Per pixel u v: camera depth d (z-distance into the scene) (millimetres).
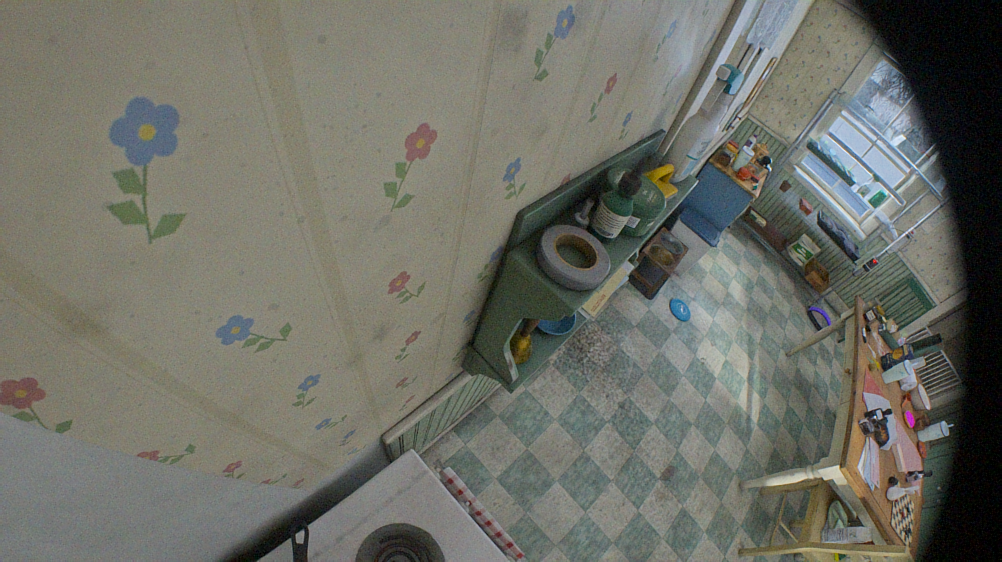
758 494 1384
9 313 88
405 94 152
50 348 112
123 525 262
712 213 1844
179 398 204
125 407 172
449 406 1039
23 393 111
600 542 1365
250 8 81
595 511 1439
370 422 583
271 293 200
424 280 325
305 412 366
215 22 77
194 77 88
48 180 74
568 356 1838
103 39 59
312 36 102
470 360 686
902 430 776
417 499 689
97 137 79
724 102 336
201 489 329
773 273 2236
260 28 88
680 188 475
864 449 772
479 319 560
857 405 876
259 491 468
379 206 207
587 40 193
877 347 1027
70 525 198
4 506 132
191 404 218
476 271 396
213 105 100
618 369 1797
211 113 102
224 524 478
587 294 358
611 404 1699
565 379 1773
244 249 162
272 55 99
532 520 1436
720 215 1798
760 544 1242
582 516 1432
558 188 372
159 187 108
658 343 1878
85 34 54
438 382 708
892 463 714
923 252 1073
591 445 1598
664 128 499
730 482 1441
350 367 359
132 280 126
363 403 478
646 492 1464
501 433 1640
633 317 1967
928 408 746
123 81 72
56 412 133
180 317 162
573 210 425
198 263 148
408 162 193
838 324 1355
